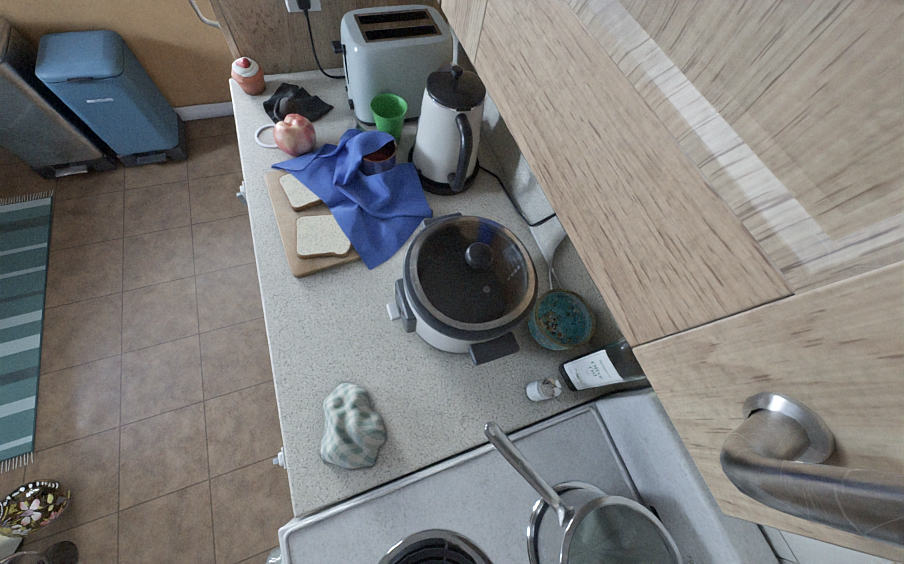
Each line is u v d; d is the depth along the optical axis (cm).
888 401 7.7
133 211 166.3
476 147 71.9
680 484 47.5
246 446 130.9
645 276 13.3
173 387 136.4
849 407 8.4
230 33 78.0
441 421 58.1
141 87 152.3
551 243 71.3
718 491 12.6
